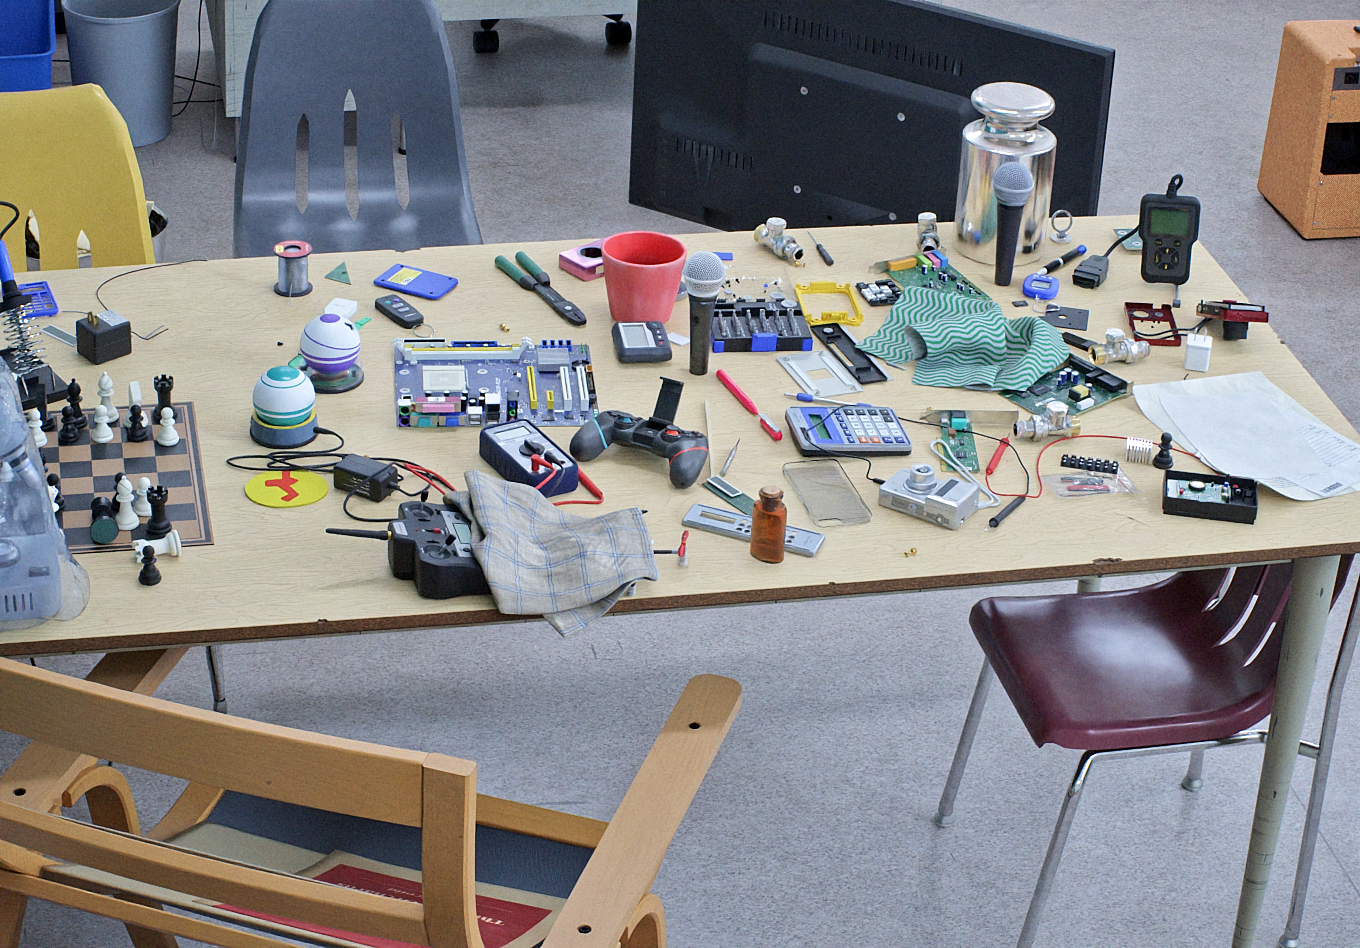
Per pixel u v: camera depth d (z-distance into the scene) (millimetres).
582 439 3419
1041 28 6813
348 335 3534
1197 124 6353
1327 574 3475
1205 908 3928
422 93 4663
